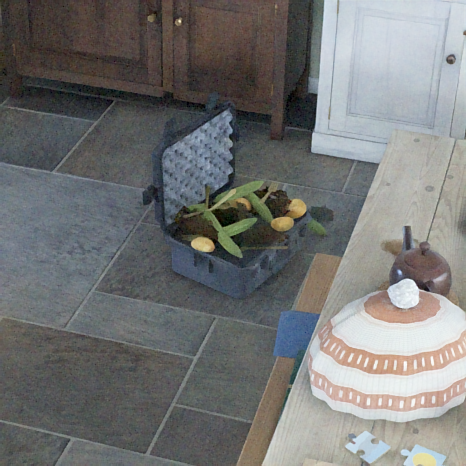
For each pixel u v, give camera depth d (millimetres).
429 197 2669
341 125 4250
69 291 3575
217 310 3512
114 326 3435
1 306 3503
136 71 4428
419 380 1990
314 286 2881
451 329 2008
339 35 4054
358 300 2051
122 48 4394
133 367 3280
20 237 3818
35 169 4196
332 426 2020
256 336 3411
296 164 4267
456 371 2022
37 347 3344
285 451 1965
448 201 2657
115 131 4445
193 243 3530
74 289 3585
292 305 3547
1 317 3463
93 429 3065
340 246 3820
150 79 4429
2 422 3079
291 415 2040
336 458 1954
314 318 2767
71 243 3796
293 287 3621
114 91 4730
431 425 2028
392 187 2703
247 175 4192
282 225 3614
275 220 3616
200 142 3655
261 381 3243
